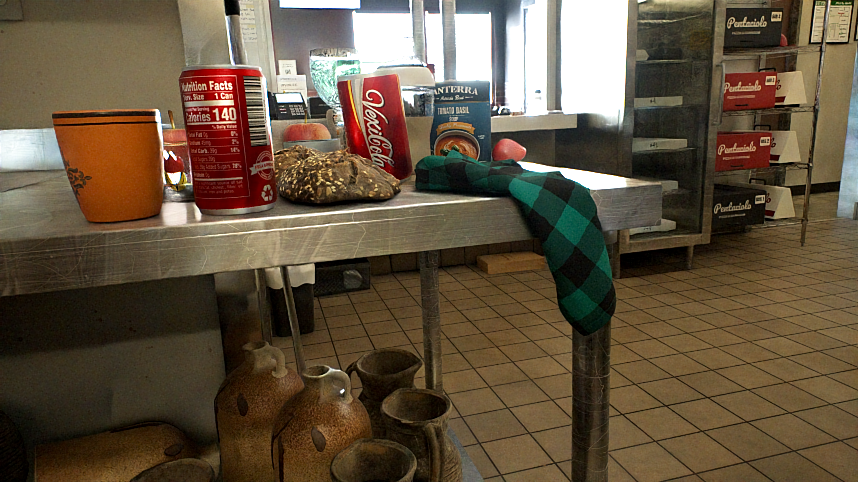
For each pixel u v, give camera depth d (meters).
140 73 1.112
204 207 0.473
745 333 2.391
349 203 0.515
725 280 3.104
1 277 0.418
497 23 7.612
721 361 2.143
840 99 5.625
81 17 1.069
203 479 0.825
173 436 1.036
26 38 1.052
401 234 0.495
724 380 1.997
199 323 1.233
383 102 0.593
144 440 1.004
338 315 2.804
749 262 3.429
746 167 3.479
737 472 1.505
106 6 1.076
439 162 0.589
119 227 0.441
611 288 0.535
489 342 2.399
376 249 0.492
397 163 0.613
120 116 0.440
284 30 6.899
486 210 0.514
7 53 1.049
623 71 2.903
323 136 0.862
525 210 0.514
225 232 0.454
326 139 0.839
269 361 1.096
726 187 3.759
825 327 2.424
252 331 1.254
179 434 1.053
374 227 0.487
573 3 3.287
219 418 1.059
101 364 1.194
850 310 2.605
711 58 3.030
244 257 0.462
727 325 2.483
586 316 0.539
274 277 2.466
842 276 3.095
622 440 1.663
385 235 0.491
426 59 7.459
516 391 1.973
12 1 1.032
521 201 0.512
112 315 1.181
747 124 4.050
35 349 1.154
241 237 0.458
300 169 0.522
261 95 0.473
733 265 3.380
